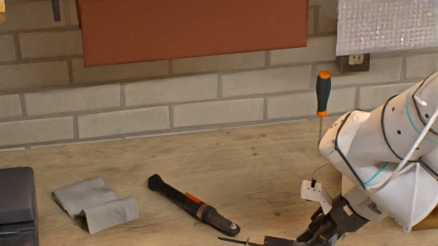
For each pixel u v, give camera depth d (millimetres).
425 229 2391
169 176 2551
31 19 2478
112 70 2584
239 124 2735
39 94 2584
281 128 2717
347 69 2648
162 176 2551
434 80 1736
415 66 2737
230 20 2233
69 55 2546
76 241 2357
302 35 2281
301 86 2705
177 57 2254
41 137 2645
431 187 1938
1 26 2473
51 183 2528
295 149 2643
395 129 1806
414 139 1790
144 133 2697
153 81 2621
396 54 2710
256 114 2725
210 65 2626
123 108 2649
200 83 2647
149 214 2435
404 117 1785
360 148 1879
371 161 1888
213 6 2210
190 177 2548
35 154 2622
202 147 2648
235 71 2651
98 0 2160
